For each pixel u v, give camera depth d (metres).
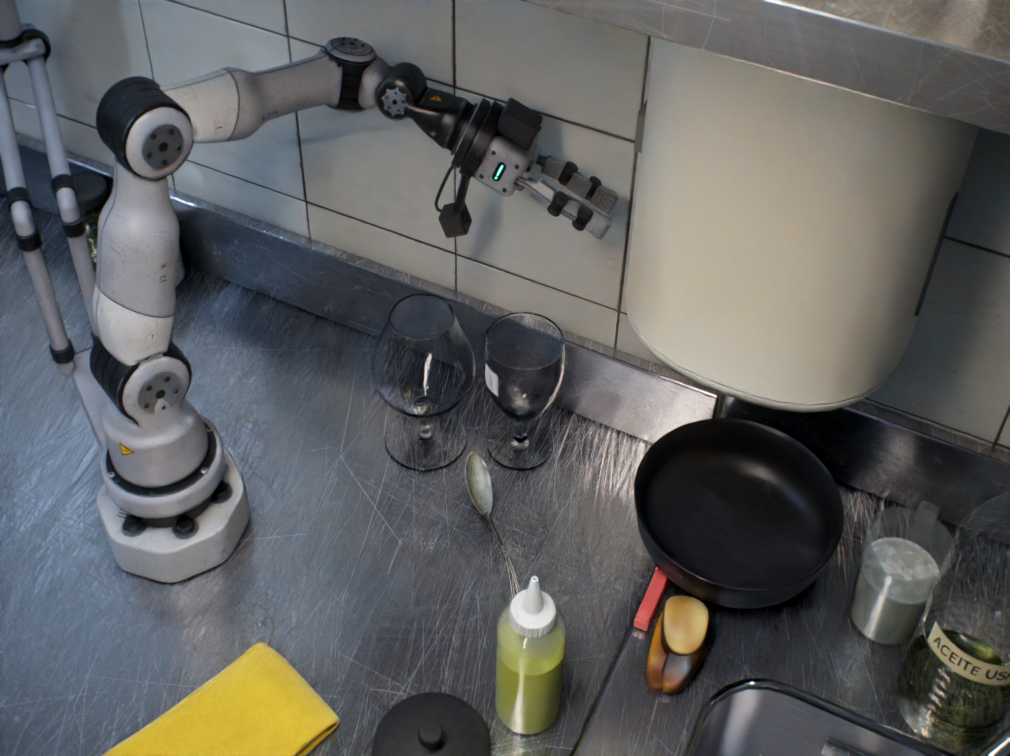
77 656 1.159
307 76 1.053
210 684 1.121
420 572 1.236
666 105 0.845
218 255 1.513
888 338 0.912
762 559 1.199
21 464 1.321
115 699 1.128
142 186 0.994
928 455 1.196
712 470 1.258
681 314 0.927
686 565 1.186
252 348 1.455
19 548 1.244
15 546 1.246
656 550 1.136
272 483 1.312
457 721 1.111
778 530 1.219
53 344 1.262
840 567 1.197
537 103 1.179
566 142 1.192
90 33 1.406
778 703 1.116
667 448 1.229
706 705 1.089
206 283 1.534
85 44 1.421
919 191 0.812
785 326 0.886
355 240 1.413
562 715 1.129
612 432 1.376
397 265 1.407
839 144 0.781
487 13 1.143
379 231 1.386
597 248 1.256
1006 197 1.020
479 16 1.149
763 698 1.117
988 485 1.185
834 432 1.233
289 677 1.125
